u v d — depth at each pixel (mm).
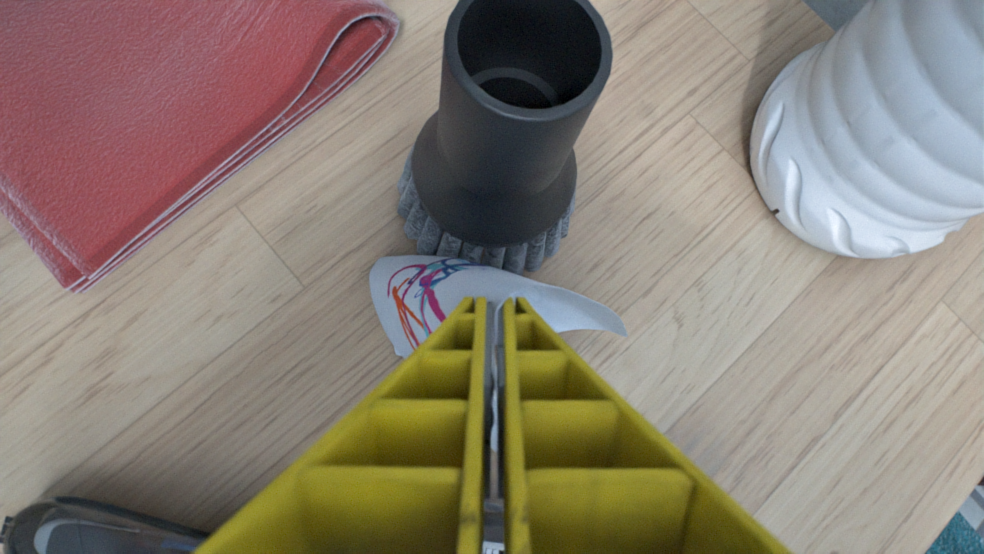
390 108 240
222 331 212
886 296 241
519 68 180
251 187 226
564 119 139
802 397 227
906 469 224
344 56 227
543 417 79
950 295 244
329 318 217
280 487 64
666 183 243
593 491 66
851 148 195
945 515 221
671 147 248
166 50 224
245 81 220
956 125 163
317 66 216
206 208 223
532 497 67
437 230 205
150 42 225
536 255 215
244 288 217
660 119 250
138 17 227
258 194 226
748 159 250
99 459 198
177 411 205
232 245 220
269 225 223
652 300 231
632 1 263
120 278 213
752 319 233
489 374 89
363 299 220
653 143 247
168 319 212
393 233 227
